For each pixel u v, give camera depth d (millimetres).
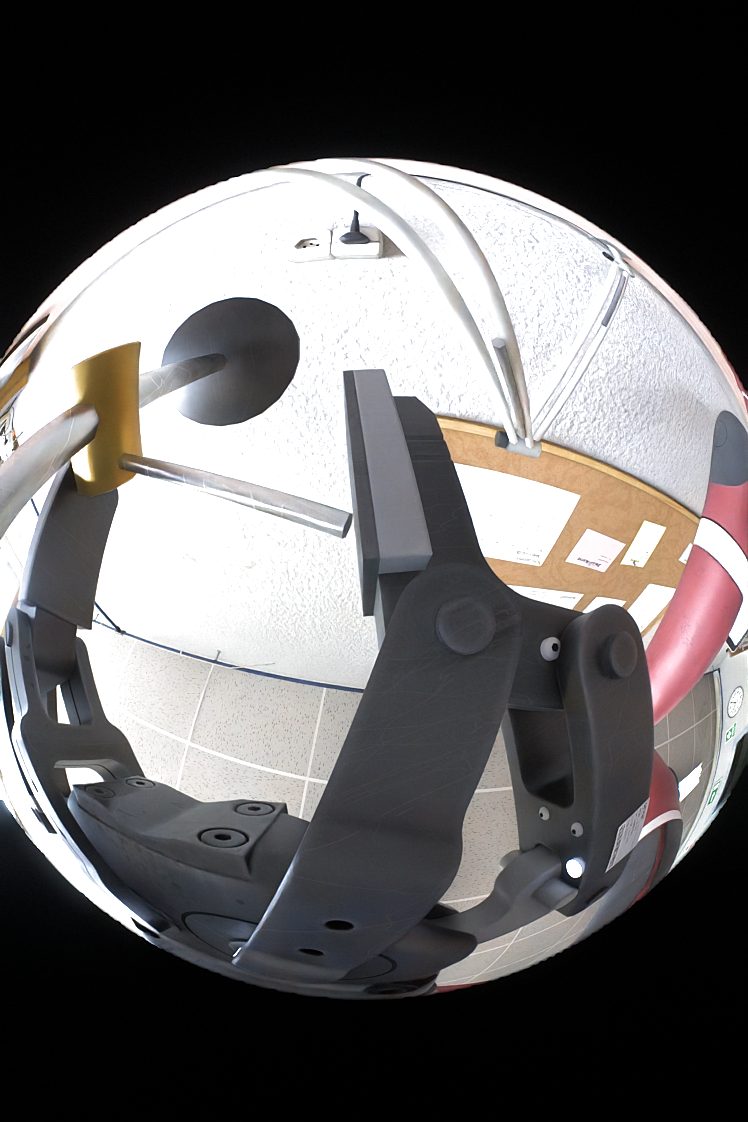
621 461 403
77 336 208
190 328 82
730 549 89
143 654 1376
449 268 232
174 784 955
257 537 709
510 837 852
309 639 1067
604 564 593
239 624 1066
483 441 448
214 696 1285
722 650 893
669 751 889
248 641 1166
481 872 741
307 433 493
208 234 131
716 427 74
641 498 433
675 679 148
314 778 1080
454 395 407
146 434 493
